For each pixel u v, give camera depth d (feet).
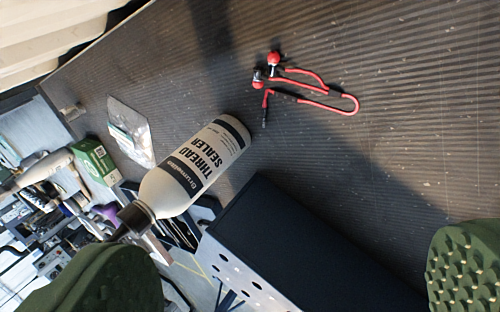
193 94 1.169
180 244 2.396
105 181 2.269
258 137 1.092
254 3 0.774
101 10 1.067
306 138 0.954
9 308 25.266
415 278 1.042
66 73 1.812
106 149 2.225
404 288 1.077
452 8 0.538
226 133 1.025
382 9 0.608
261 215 1.104
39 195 5.778
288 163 1.079
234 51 0.913
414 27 0.593
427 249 0.927
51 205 5.855
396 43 0.630
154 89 1.317
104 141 2.143
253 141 1.123
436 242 0.210
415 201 0.846
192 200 0.899
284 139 1.017
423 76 0.637
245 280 1.073
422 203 0.835
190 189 0.882
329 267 1.049
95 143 2.194
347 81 0.751
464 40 0.556
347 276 1.046
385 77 0.688
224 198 1.547
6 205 24.983
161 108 1.379
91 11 1.015
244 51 0.890
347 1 0.638
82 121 2.174
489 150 0.646
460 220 0.794
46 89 2.237
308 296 0.966
